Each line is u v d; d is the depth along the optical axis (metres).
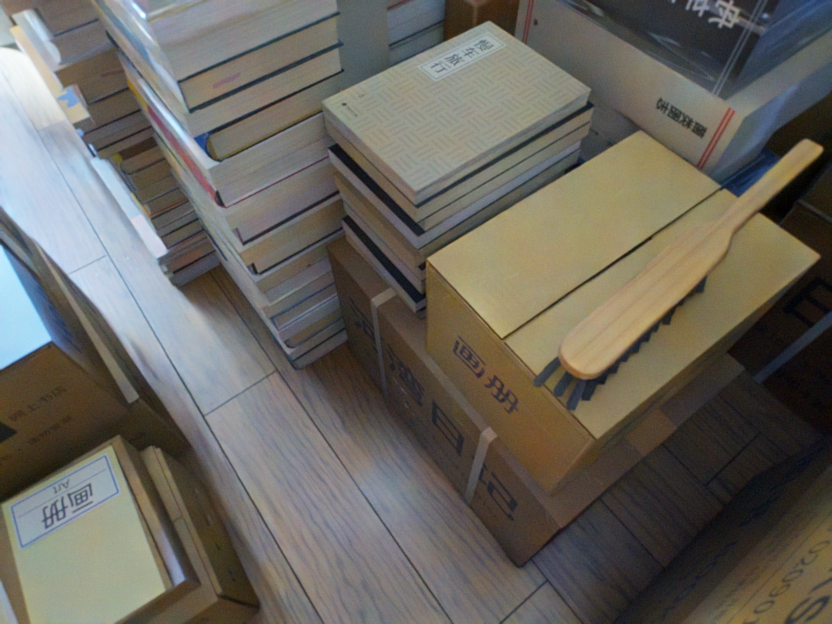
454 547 0.740
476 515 0.761
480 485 0.658
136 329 0.925
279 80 0.503
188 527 0.602
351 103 0.506
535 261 0.454
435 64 0.534
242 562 0.734
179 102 0.477
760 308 0.446
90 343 0.682
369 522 0.758
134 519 0.555
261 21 0.453
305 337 0.831
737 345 0.853
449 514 0.762
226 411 0.846
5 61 1.322
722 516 0.716
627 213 0.479
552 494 0.500
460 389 0.561
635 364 0.403
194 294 0.960
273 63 0.488
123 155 0.756
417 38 0.715
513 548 0.684
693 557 0.649
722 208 0.481
